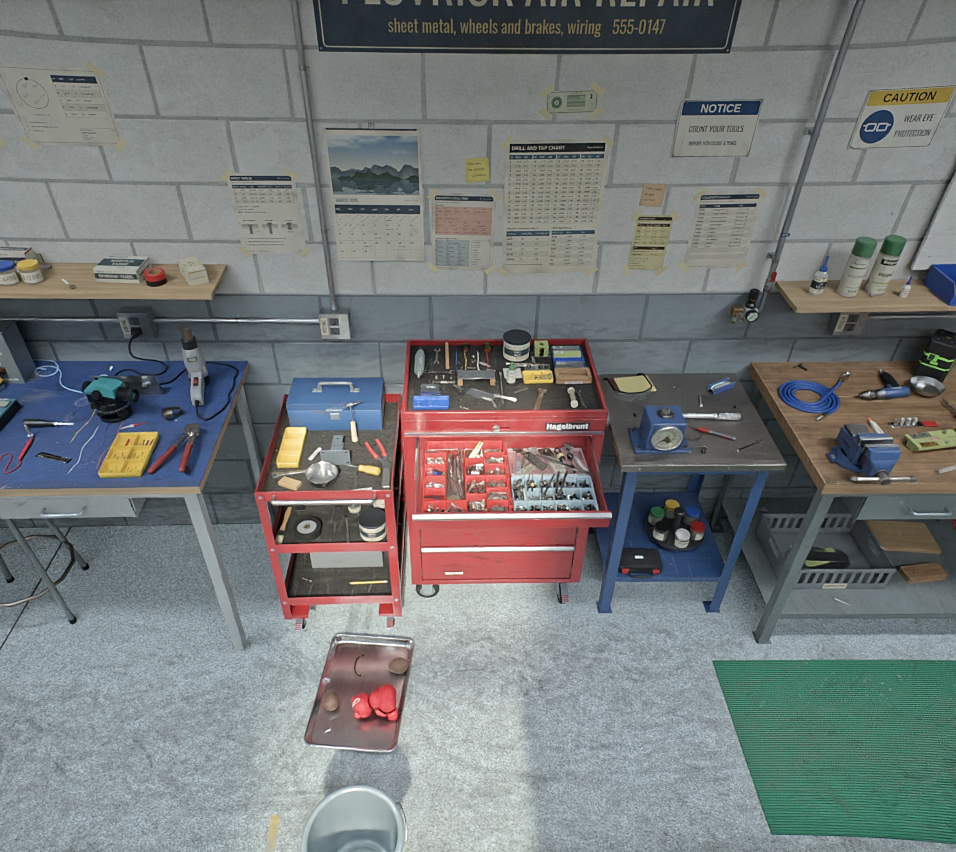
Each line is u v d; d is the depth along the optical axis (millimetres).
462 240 2495
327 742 2543
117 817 2356
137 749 2524
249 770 2468
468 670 2767
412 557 2793
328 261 2510
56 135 2253
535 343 2636
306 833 2062
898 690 2733
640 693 2705
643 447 2487
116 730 2577
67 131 2246
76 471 2273
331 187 2364
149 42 2103
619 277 2604
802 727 2609
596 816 2364
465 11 2066
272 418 2965
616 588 3083
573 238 2503
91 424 2456
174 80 2163
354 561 2878
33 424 2418
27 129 2242
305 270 2552
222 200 2390
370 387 2705
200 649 2831
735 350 2821
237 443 3043
